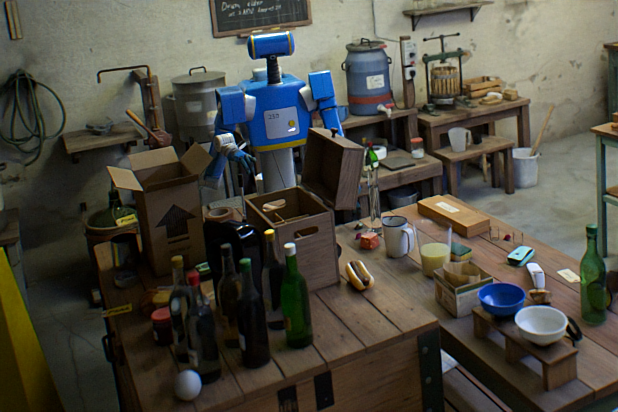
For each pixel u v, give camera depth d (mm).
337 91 5101
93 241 3940
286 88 3172
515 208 4766
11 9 4020
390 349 1864
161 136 3972
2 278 2190
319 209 2211
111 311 2121
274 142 3159
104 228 3894
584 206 4704
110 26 4300
